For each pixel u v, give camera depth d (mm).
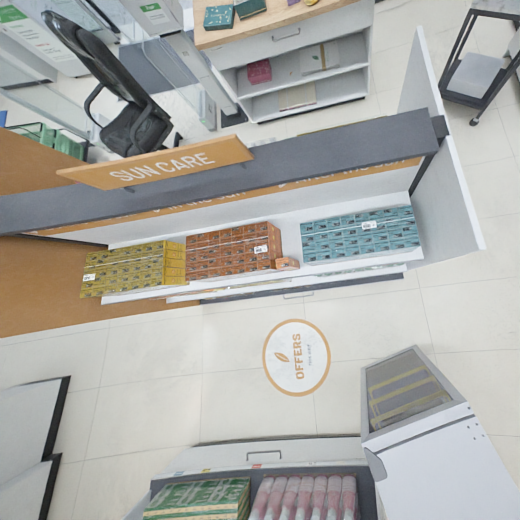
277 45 1638
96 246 1130
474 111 2051
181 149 552
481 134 1994
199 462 1598
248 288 1333
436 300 1770
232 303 2049
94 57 1555
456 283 1773
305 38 1618
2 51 2735
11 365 2284
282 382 1832
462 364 1652
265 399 1827
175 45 1779
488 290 1724
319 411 1743
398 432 921
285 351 1880
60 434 2059
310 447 1554
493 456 863
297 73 1987
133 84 1683
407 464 897
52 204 767
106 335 2194
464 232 573
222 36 1551
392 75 2280
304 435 1727
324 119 2306
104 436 1990
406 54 2304
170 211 842
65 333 2270
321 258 790
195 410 1904
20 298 892
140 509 1467
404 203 932
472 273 1768
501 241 1782
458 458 877
